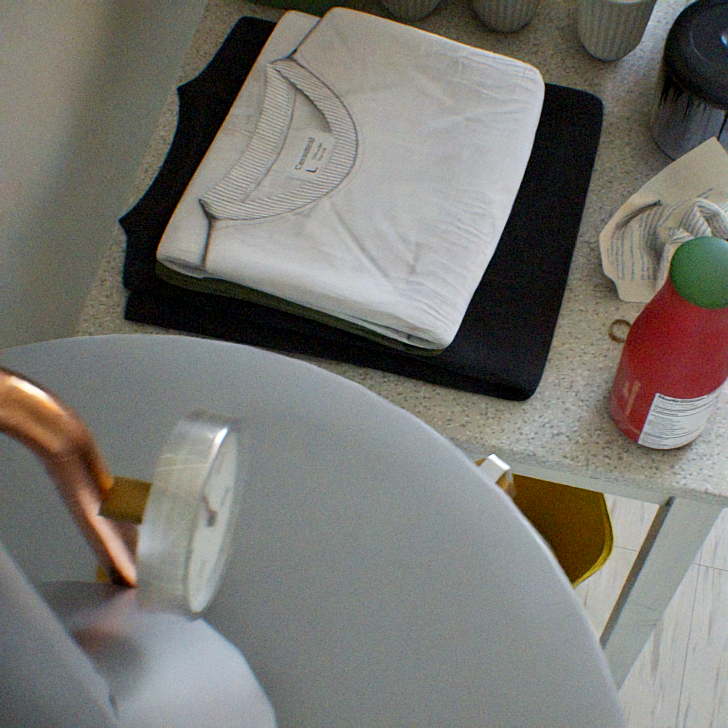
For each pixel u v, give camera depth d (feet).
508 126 3.639
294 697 1.869
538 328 3.579
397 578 1.951
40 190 3.796
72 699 1.219
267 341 3.557
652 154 3.924
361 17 3.773
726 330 3.062
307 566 1.954
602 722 1.885
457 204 3.529
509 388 3.542
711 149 3.733
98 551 1.630
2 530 1.958
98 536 1.579
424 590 1.945
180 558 1.415
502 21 4.013
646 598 4.336
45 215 3.869
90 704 1.288
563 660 1.916
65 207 4.004
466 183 3.558
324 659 1.894
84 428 1.394
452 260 3.445
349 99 3.691
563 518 6.254
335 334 3.539
